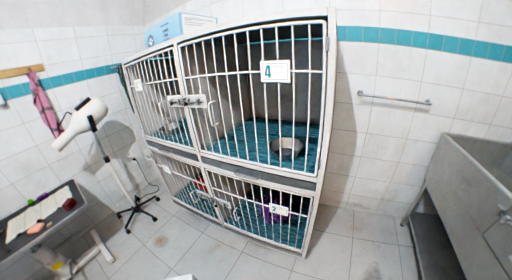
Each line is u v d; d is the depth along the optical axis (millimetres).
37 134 733
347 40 849
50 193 760
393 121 931
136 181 1661
